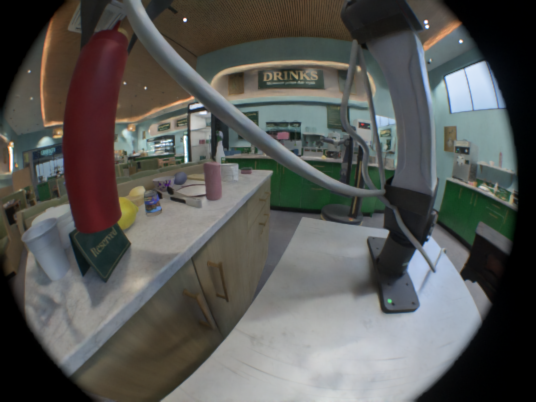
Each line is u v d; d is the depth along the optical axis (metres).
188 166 0.871
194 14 1.192
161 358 0.108
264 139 0.056
